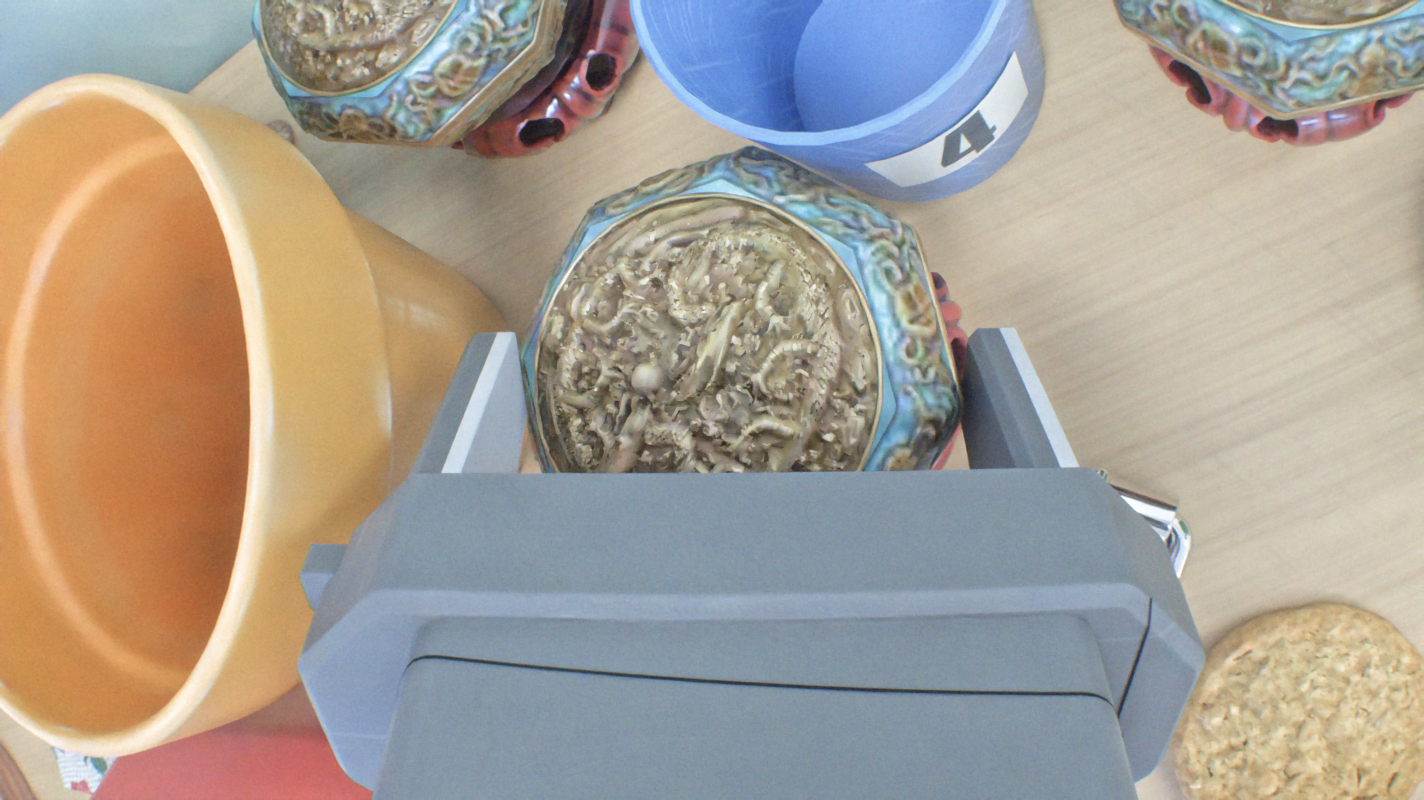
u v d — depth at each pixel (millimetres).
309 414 183
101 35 323
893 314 189
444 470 166
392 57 228
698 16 224
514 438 207
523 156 288
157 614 256
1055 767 108
